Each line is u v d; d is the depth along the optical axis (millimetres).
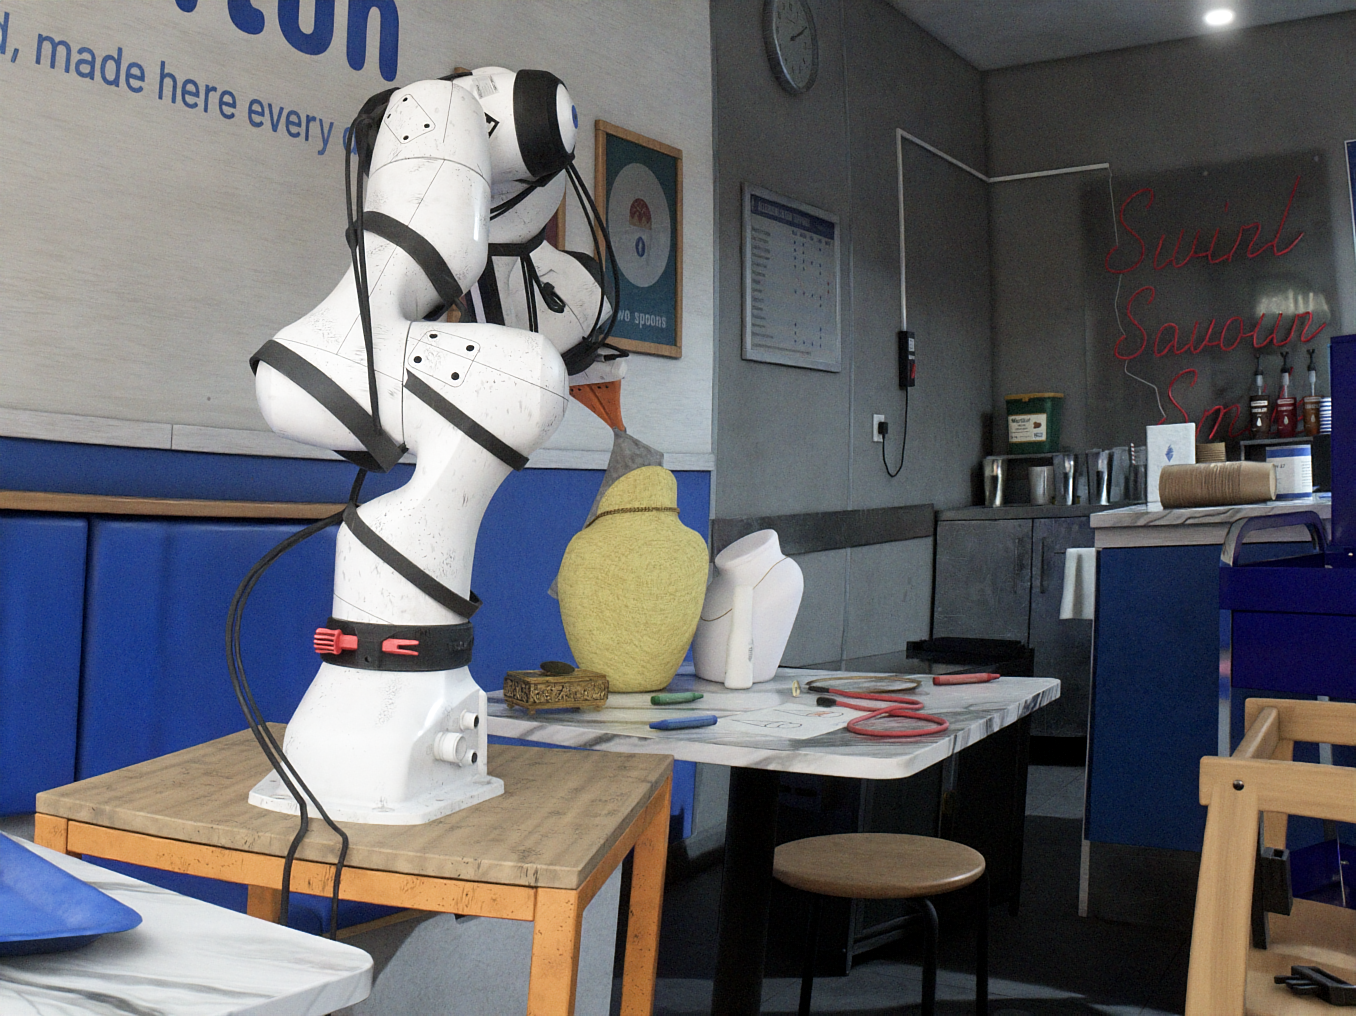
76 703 1942
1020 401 4929
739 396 3631
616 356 1828
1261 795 1051
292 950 714
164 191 2333
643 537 1756
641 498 1776
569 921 842
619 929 2760
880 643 4166
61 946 676
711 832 3270
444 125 1314
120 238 2252
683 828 3195
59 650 1936
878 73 4671
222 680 2134
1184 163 4892
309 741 1037
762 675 1761
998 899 2613
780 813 2623
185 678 2084
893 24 4852
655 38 3559
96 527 2034
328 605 2326
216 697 2120
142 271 2273
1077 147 5213
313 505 2322
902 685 1665
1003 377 5202
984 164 5446
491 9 3062
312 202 2577
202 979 658
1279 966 1101
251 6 2541
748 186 3787
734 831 1555
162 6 2391
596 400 1888
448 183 1276
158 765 1145
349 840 924
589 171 3247
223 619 2158
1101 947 2397
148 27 2362
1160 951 2354
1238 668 2086
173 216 2338
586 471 3074
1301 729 1305
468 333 1184
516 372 1153
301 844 924
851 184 4362
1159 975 2238
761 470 3675
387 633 1098
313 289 2545
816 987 2321
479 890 872
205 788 1069
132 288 2253
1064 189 5213
